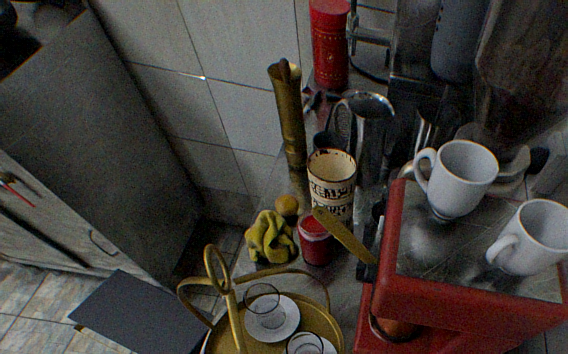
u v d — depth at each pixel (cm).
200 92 100.4
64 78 77.7
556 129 46.8
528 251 21.1
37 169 75.1
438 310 26.9
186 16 81.6
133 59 93.7
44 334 131.7
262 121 106.9
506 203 29.2
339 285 54.3
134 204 107.0
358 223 60.8
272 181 62.7
